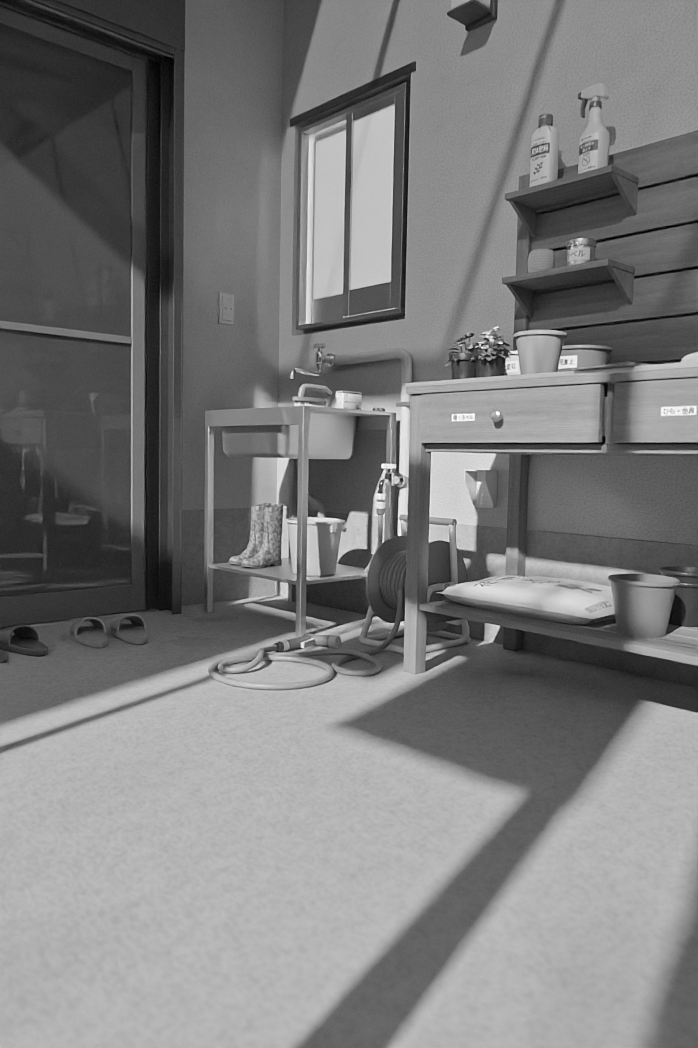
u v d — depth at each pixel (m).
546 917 1.075
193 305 3.206
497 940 1.021
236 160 3.294
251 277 3.380
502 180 2.623
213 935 1.020
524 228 2.506
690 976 0.957
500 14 2.607
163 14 2.882
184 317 3.183
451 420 2.145
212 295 3.261
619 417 1.795
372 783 1.509
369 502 3.122
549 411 1.925
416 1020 0.872
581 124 2.411
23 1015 0.868
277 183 3.436
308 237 3.387
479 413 2.076
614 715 1.947
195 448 3.255
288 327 3.445
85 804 1.393
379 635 2.694
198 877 1.159
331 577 2.829
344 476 3.221
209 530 3.106
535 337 1.978
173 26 2.911
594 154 2.229
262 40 3.339
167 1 2.889
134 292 3.001
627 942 1.023
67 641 2.601
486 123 2.662
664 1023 0.875
